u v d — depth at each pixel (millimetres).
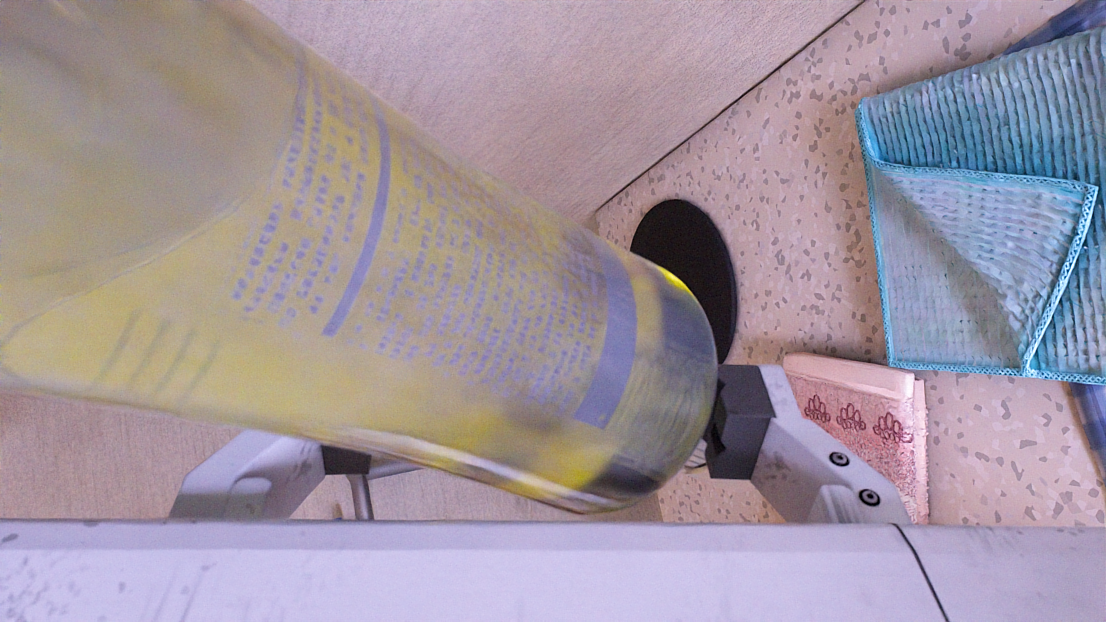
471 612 110
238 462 137
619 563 117
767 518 589
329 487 1120
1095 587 121
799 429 154
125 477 1027
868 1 460
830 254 506
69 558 112
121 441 1035
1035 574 122
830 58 489
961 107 395
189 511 128
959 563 122
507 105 505
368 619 108
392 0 372
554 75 478
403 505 1154
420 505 1163
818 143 504
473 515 1190
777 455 157
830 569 120
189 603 108
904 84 444
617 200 724
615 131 584
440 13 390
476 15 399
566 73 479
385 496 1147
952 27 416
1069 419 385
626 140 606
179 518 127
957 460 441
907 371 449
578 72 481
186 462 1058
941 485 452
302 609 108
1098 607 118
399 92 460
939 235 422
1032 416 401
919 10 431
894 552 123
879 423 460
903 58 443
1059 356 369
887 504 140
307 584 111
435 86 461
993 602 118
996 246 380
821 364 498
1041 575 122
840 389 484
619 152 628
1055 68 353
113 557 112
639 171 683
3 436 987
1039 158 367
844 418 483
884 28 452
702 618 112
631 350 138
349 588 111
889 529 127
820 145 503
